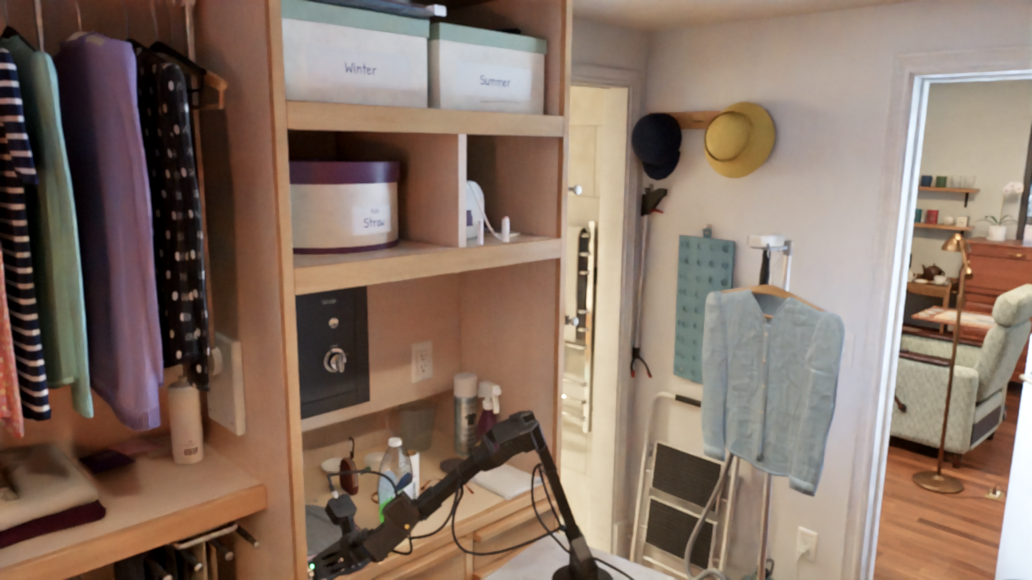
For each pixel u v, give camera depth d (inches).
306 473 79.12
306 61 53.45
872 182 92.71
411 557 64.80
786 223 101.37
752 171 101.21
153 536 53.14
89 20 59.70
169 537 53.98
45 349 47.88
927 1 85.85
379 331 77.92
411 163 68.21
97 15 60.05
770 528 109.03
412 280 80.04
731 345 95.08
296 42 52.71
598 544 127.77
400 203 70.22
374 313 77.14
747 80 102.77
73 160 52.37
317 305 72.07
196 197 48.34
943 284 229.34
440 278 82.78
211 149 58.34
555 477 54.04
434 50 62.15
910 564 129.13
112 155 46.39
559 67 70.40
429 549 66.19
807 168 98.34
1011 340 162.04
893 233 91.48
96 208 49.72
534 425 52.16
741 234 106.37
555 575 57.65
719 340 96.23
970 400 163.94
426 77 61.10
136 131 45.73
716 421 97.62
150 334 49.26
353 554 54.32
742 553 112.97
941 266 243.88
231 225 57.49
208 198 59.95
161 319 52.87
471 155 80.89
